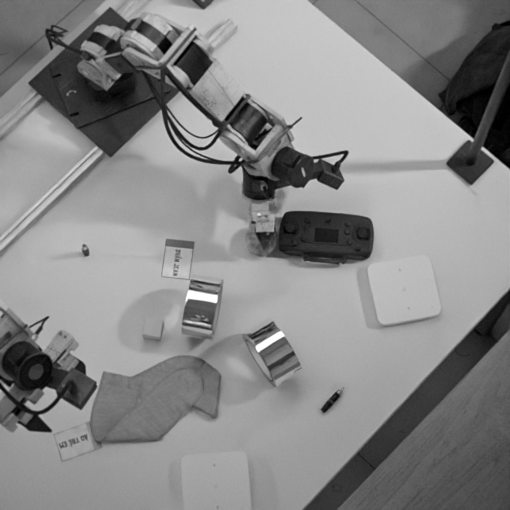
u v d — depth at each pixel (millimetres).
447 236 2513
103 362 2448
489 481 2401
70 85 2556
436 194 2535
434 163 2552
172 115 2443
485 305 2477
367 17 3481
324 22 2631
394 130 2570
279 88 2593
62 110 2552
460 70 3270
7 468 2396
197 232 2515
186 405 2416
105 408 2423
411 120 2576
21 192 2536
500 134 3140
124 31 2263
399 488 2397
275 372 2352
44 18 3480
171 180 2542
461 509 2387
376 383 2437
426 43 3461
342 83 2596
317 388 2435
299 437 2411
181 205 2529
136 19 2238
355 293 2483
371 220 2490
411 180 2543
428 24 3476
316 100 2587
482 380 2450
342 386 2436
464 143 2552
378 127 2572
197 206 2529
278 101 2586
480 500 2391
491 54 3137
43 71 2574
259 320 2469
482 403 2438
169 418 2418
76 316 2471
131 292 2483
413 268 2474
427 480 2401
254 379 2439
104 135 2539
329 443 2408
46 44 3460
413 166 2550
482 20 3479
